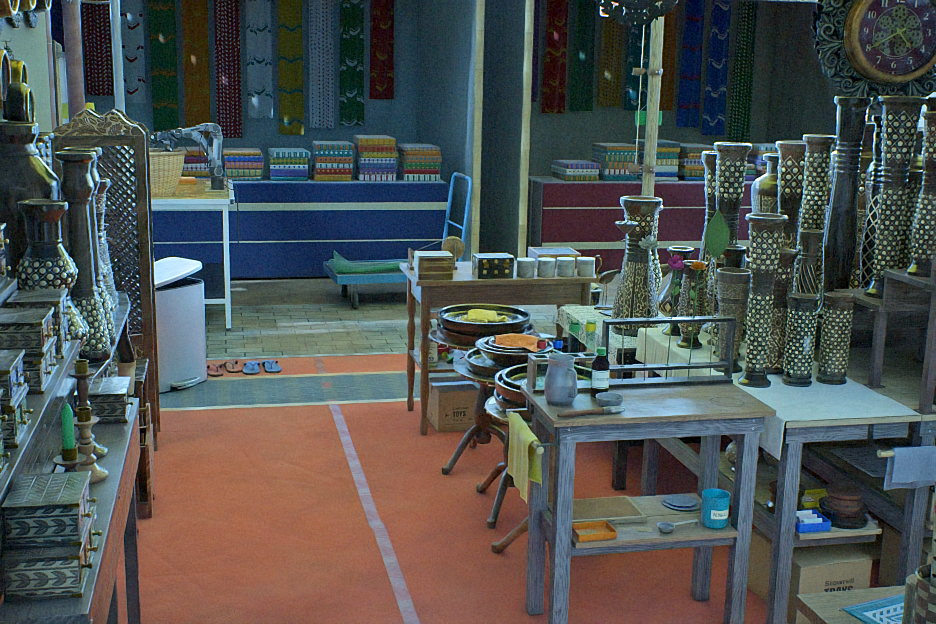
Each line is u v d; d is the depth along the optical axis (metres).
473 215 9.031
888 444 4.255
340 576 3.791
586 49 11.487
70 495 1.723
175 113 10.793
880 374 3.665
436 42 10.217
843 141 3.853
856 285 4.554
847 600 2.067
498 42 9.967
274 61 10.966
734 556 3.381
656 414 3.197
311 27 10.895
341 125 11.240
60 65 7.681
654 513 3.462
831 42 4.030
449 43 9.701
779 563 3.426
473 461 4.928
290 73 10.913
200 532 4.121
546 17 11.336
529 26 8.789
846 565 3.507
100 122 4.574
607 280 5.127
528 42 8.816
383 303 8.156
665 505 3.513
